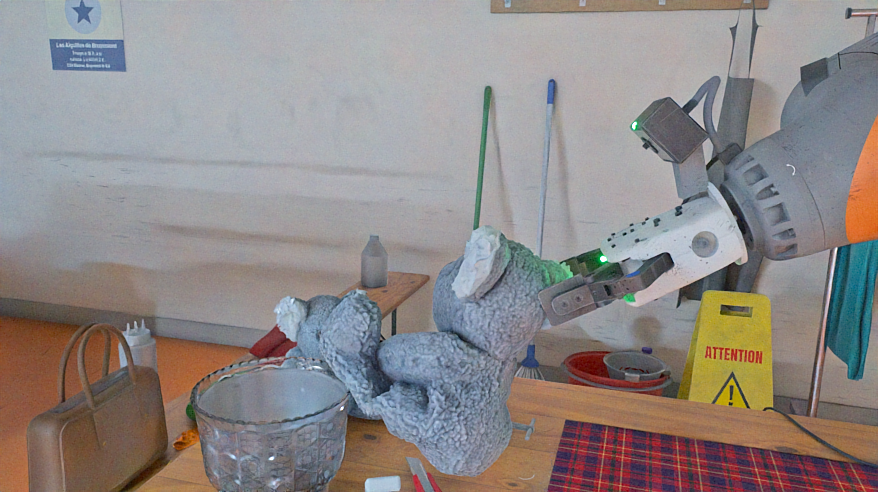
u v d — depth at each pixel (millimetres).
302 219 3184
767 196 543
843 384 2677
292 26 3001
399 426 555
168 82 3230
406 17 2854
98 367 3144
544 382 1222
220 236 3327
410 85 2909
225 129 3198
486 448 565
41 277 3690
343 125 3031
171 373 3092
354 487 893
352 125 3019
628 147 2715
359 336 598
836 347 2348
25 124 3509
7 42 3434
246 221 3270
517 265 577
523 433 1040
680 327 2804
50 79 3410
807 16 2456
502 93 2808
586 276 566
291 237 3220
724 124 2541
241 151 3199
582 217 2822
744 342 2298
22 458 2387
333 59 2980
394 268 3106
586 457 968
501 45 2770
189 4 3117
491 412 570
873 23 2116
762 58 2521
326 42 2973
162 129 3293
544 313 586
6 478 2268
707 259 549
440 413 548
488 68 2803
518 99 2795
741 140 2476
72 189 3513
